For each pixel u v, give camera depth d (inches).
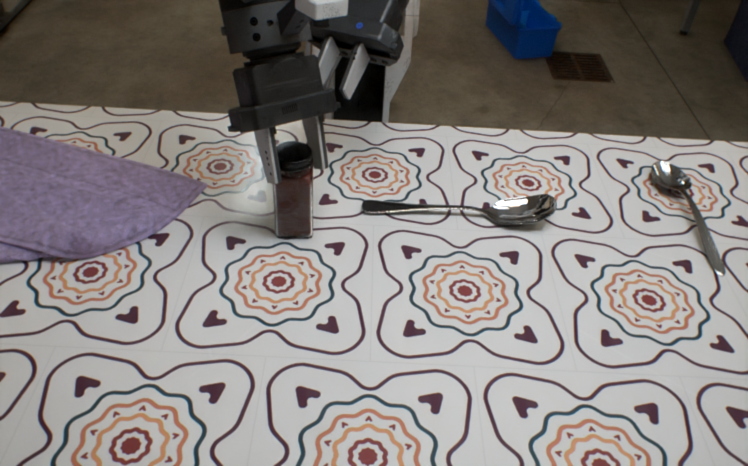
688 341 28.38
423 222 33.33
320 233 32.32
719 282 31.19
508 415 25.18
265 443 23.79
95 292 28.73
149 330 27.33
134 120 38.85
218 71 106.79
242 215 33.02
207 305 28.51
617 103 105.70
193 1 126.34
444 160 37.44
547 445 24.31
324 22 24.68
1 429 23.67
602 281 30.84
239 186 34.73
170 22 119.13
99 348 26.53
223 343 27.03
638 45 121.96
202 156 36.54
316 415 24.75
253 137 38.17
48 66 105.19
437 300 29.41
